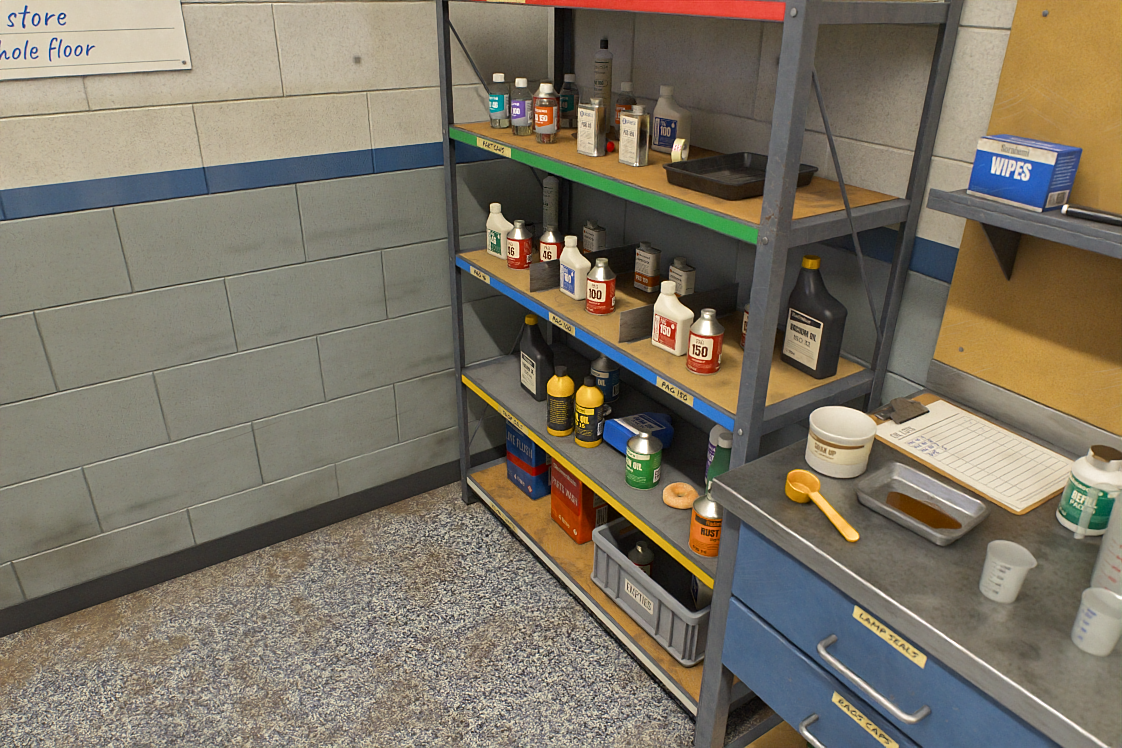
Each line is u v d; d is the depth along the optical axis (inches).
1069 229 42.69
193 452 86.91
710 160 63.29
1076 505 43.70
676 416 87.39
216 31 72.64
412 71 84.56
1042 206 45.85
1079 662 35.66
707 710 57.64
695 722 74.82
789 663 47.51
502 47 89.34
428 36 84.07
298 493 96.48
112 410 80.31
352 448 98.44
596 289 72.87
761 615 48.62
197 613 86.22
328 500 99.34
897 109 57.85
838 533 44.01
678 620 73.74
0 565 79.76
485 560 95.12
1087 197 47.55
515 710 75.61
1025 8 47.78
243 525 93.85
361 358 94.36
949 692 38.07
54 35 65.58
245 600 88.21
